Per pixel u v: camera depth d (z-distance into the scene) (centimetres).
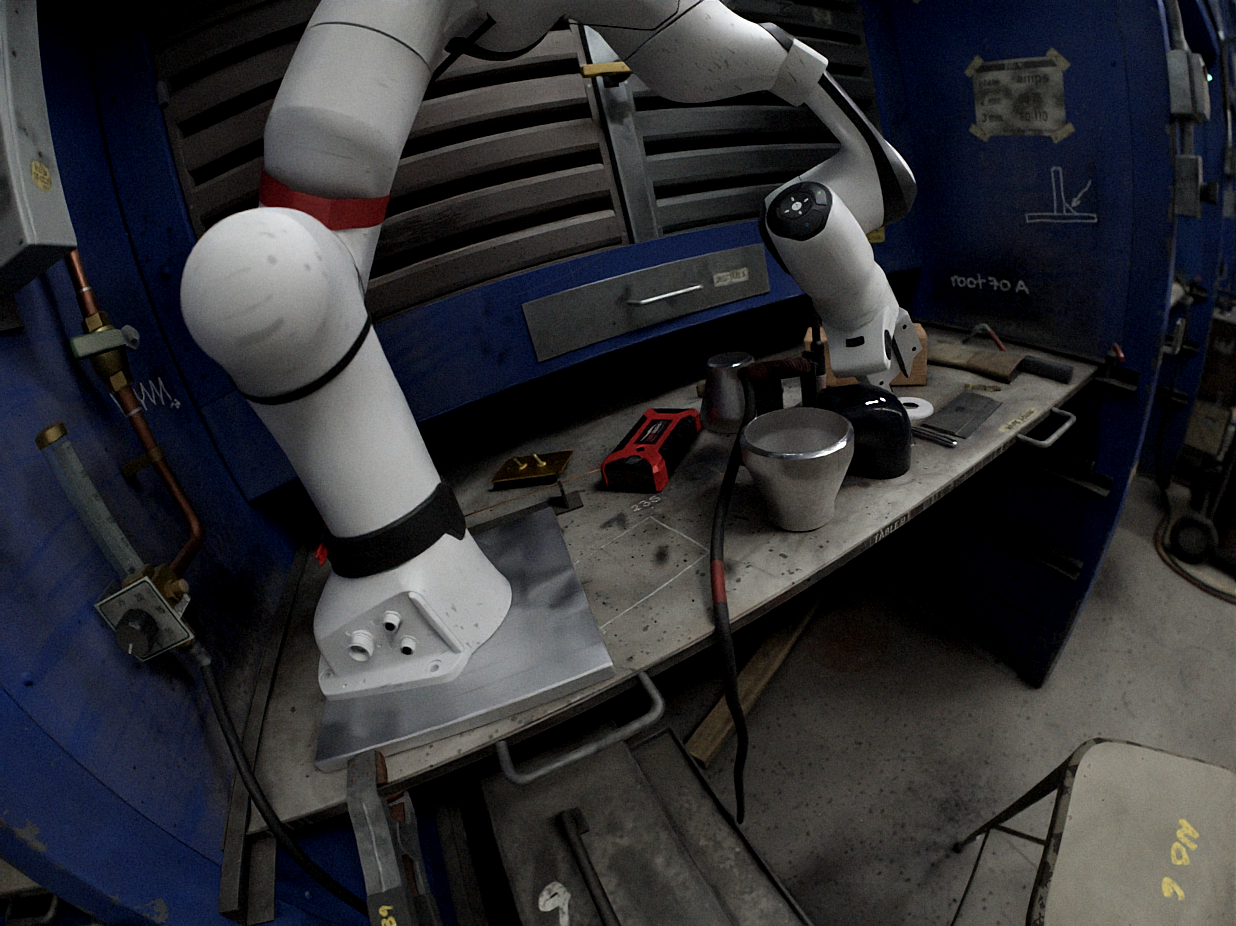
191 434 45.5
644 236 67.4
